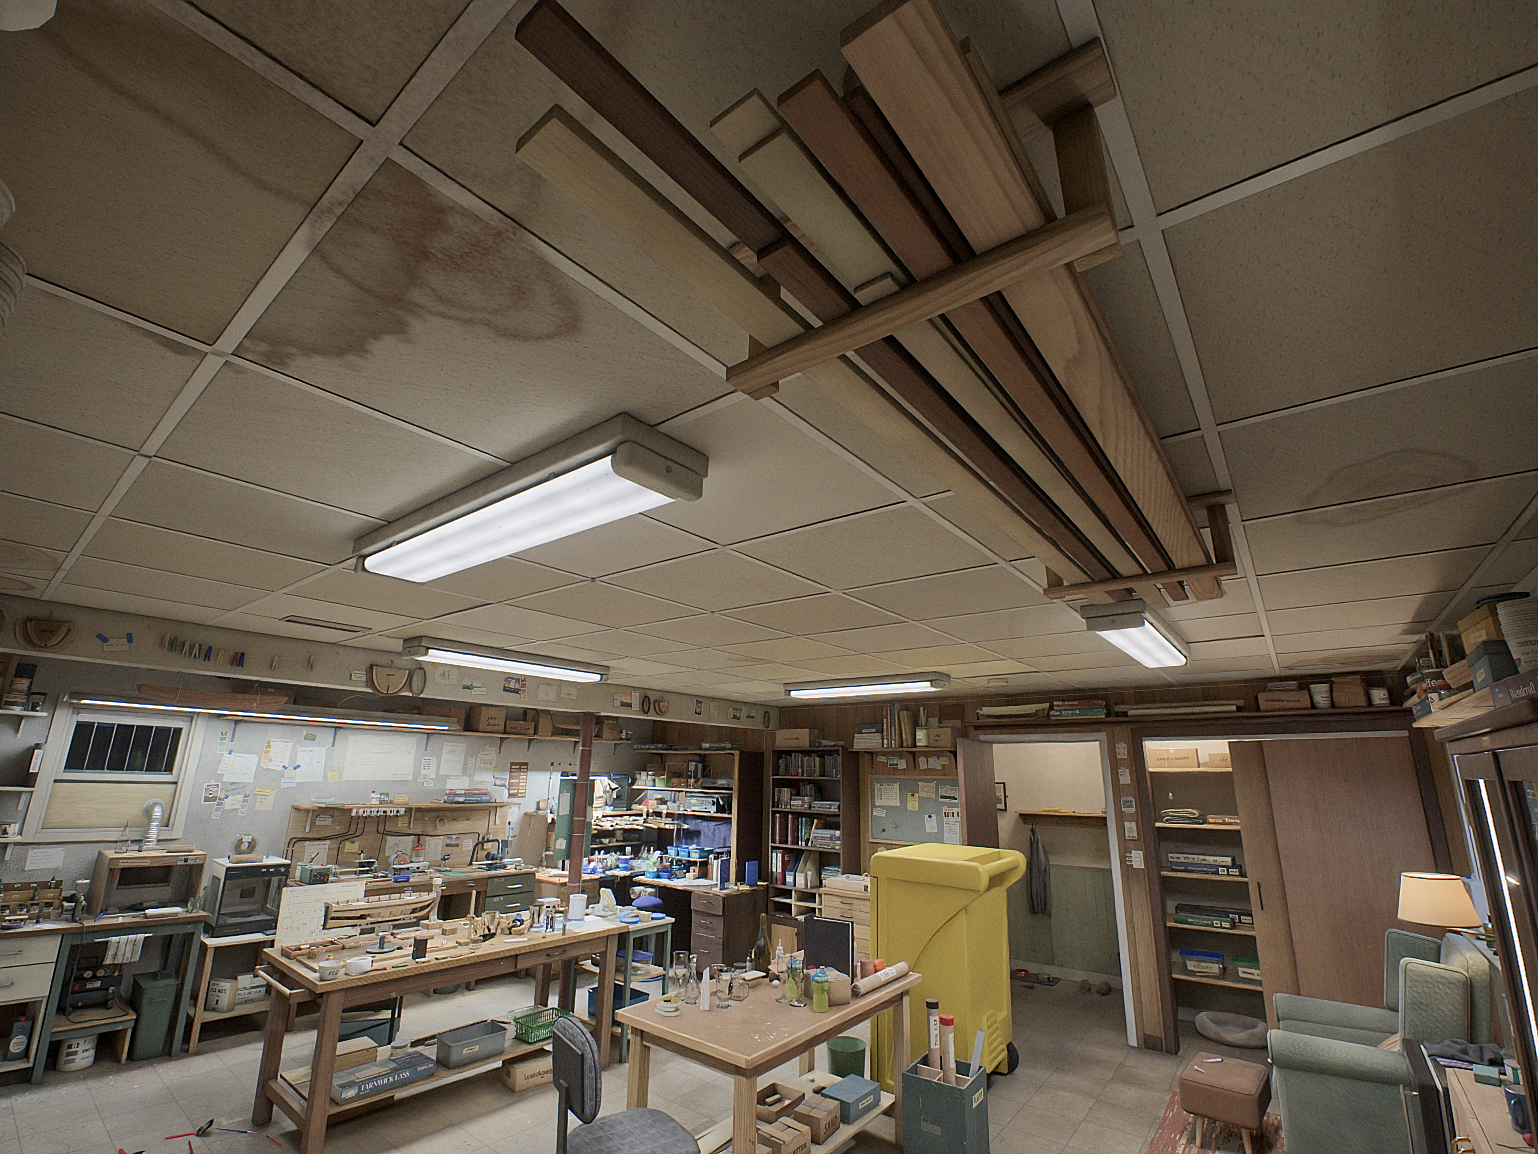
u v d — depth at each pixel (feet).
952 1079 9.675
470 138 2.234
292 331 3.268
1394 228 2.488
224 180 2.389
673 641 11.222
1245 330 3.124
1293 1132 9.030
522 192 2.454
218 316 3.153
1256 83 1.977
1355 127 2.096
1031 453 3.239
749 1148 7.757
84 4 1.782
